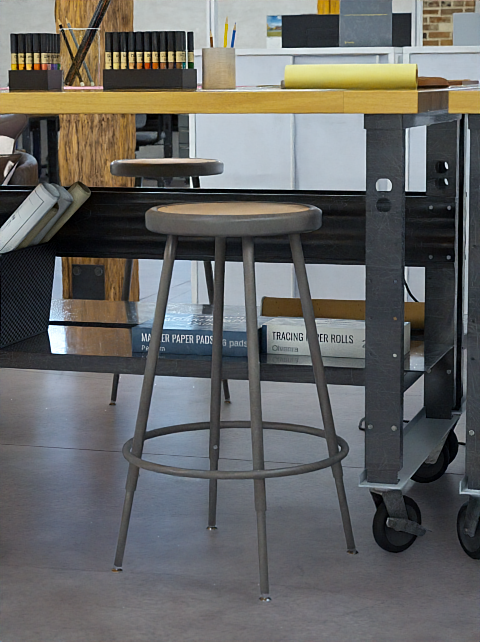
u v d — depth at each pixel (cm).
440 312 389.5
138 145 1423.6
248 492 388.4
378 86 368.6
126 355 377.8
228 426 350.5
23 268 395.8
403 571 325.9
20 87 408.2
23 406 491.5
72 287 661.5
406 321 409.9
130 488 324.2
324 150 604.1
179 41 393.9
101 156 651.4
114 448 435.3
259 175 611.0
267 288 616.8
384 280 325.3
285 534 352.7
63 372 547.4
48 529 358.0
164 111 330.1
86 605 306.5
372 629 292.1
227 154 613.5
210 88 394.2
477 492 324.5
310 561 333.1
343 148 601.8
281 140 606.4
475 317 320.9
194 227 305.8
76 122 652.4
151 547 343.8
